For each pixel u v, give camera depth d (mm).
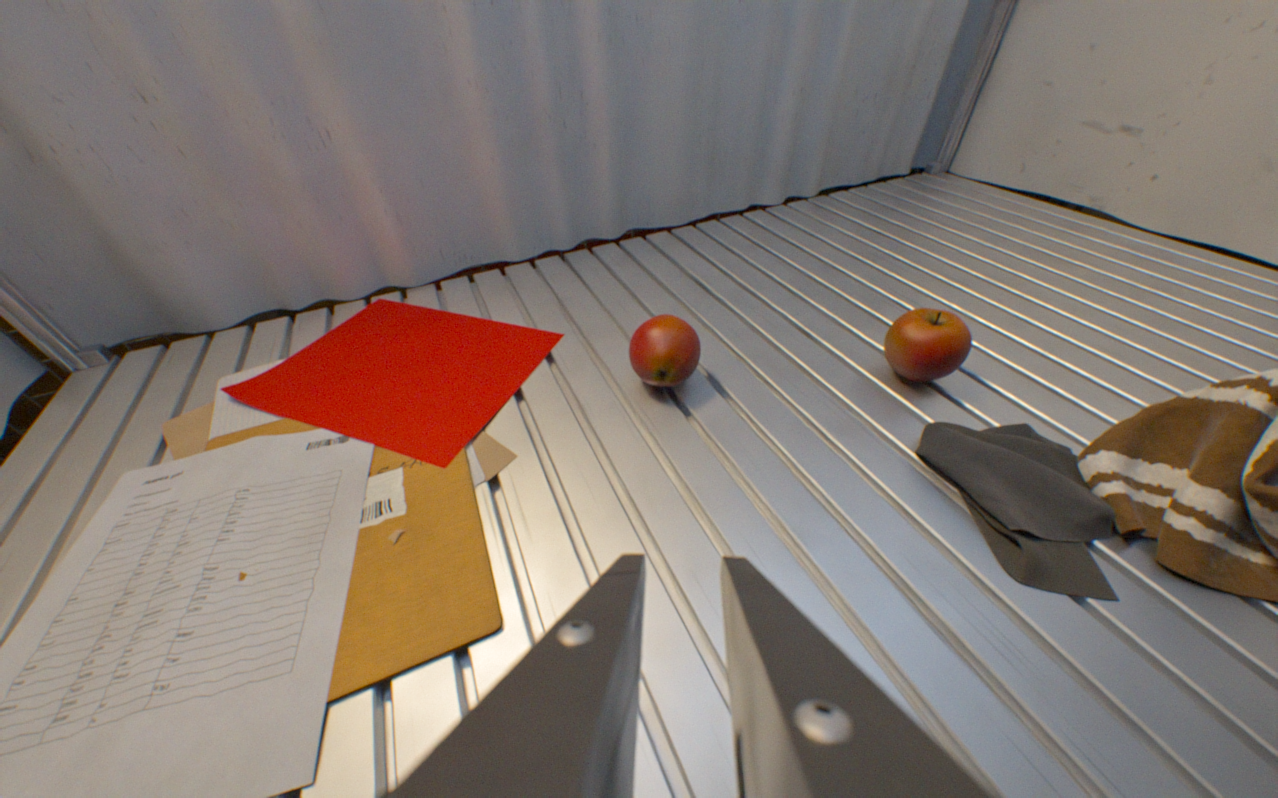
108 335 545
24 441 433
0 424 445
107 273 512
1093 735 235
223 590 307
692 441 396
